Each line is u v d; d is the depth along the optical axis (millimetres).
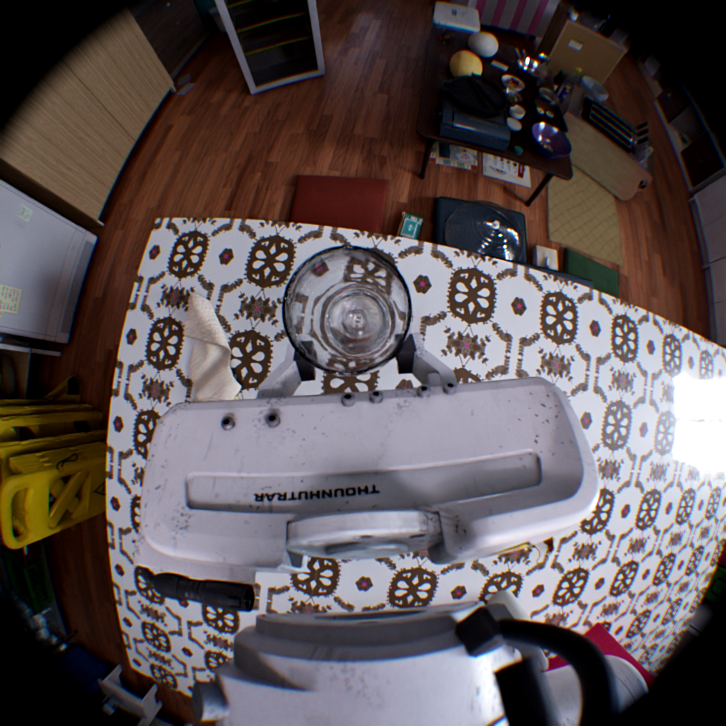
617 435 503
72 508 762
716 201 987
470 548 82
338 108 1337
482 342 523
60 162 848
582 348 518
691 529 472
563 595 479
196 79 1404
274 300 536
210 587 88
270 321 533
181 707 1090
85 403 1252
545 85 986
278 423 123
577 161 1235
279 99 1355
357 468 109
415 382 520
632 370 511
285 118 1340
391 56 1373
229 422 122
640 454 497
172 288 543
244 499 104
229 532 93
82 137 905
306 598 495
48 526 609
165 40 1098
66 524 700
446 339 524
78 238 1143
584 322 521
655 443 497
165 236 553
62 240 1039
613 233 1254
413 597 491
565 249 1230
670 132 1291
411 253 537
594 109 1004
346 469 109
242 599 86
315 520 87
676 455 492
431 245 537
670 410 501
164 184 1329
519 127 950
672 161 1298
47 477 610
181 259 547
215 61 1417
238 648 59
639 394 507
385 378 522
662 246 1248
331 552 96
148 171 1343
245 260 543
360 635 55
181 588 87
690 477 485
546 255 1200
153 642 485
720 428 490
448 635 54
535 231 1263
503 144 902
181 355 533
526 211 1271
